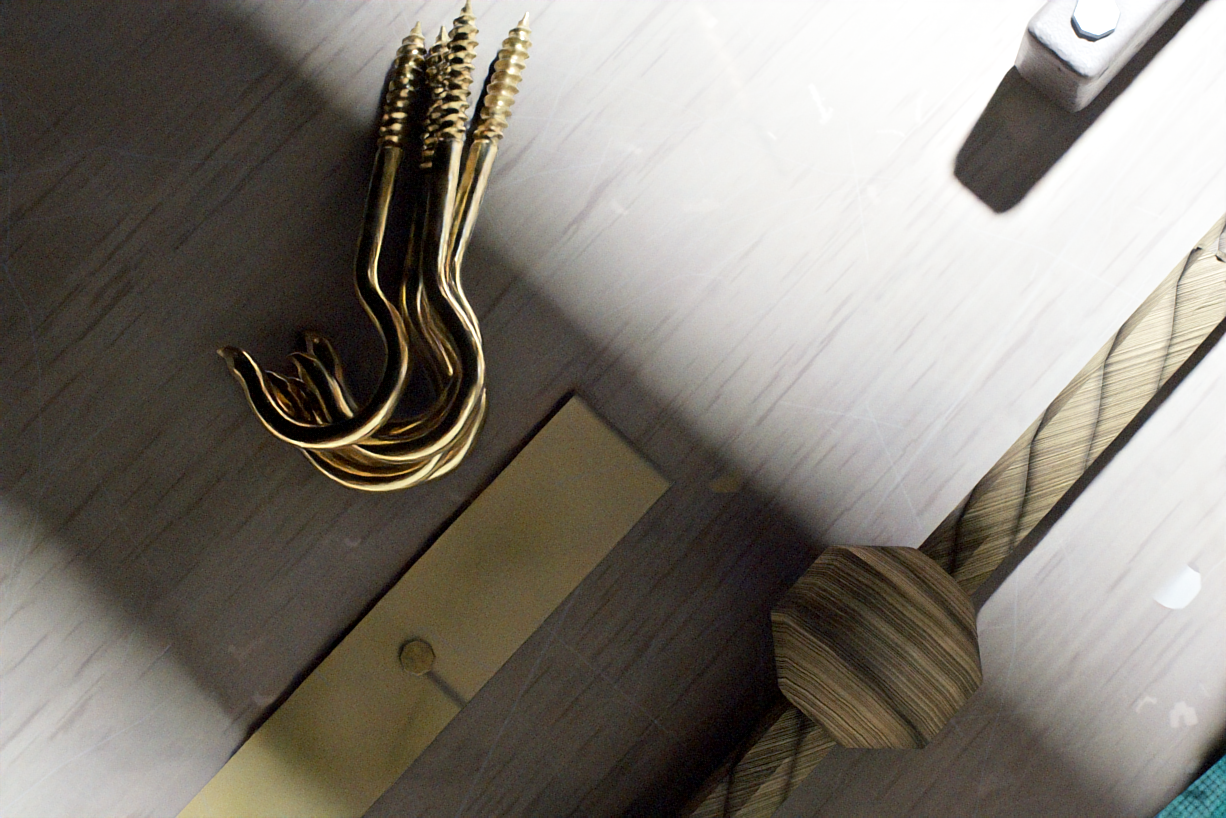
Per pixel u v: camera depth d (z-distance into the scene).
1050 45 0.427
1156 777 0.422
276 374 0.434
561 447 0.436
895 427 0.435
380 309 0.428
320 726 0.428
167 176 0.450
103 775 0.429
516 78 0.446
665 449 0.436
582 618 0.431
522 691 0.429
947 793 0.423
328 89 0.452
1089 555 0.430
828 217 0.443
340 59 0.453
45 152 0.452
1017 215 0.442
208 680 0.432
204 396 0.442
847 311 0.440
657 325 0.441
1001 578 0.429
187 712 0.431
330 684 0.429
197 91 0.453
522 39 0.447
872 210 0.443
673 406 0.438
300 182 0.448
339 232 0.446
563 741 0.427
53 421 0.442
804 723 0.414
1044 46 0.428
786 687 0.407
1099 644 0.427
